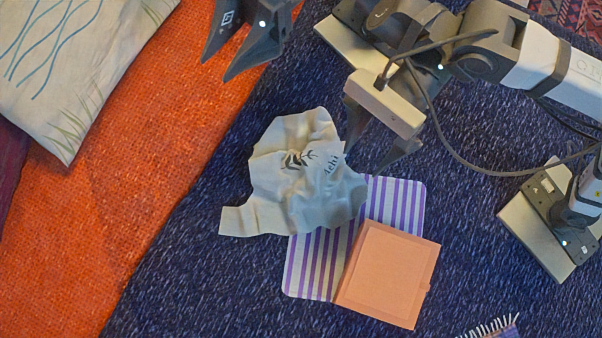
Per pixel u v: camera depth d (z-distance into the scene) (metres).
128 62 0.931
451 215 0.901
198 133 0.946
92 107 0.864
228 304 0.854
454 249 0.884
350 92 0.509
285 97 0.957
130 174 0.923
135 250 0.885
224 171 0.914
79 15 0.833
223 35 0.559
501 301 0.858
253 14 0.547
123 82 0.975
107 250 0.884
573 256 0.850
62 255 0.880
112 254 0.883
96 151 0.935
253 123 0.940
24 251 0.880
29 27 0.768
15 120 0.792
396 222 0.893
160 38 1.010
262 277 0.867
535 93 0.497
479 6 0.479
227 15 0.534
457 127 0.948
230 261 0.874
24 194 0.909
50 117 0.804
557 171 0.905
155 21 0.970
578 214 0.742
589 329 0.842
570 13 1.757
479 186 0.916
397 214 0.897
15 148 0.859
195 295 0.857
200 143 0.941
